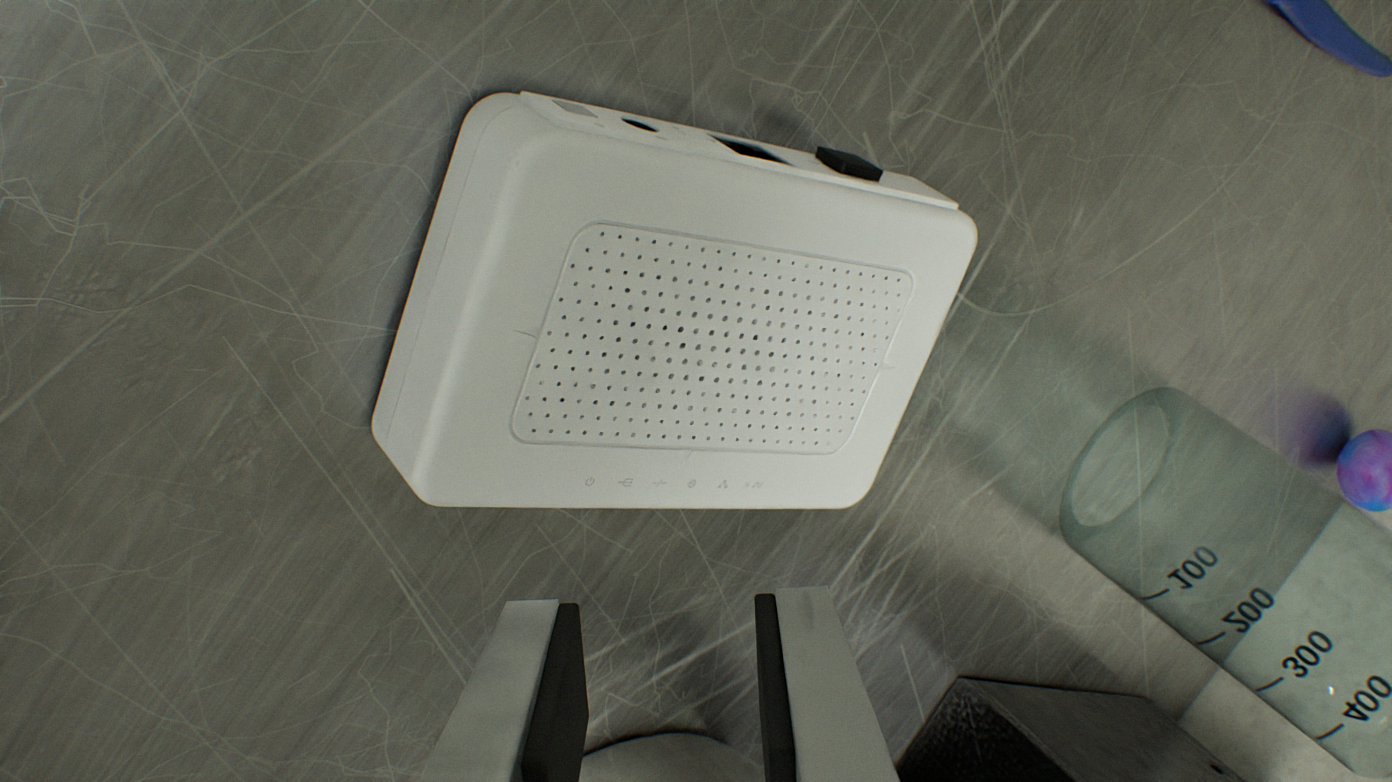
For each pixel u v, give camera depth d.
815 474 0.349
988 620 0.485
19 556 0.268
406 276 0.290
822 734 0.104
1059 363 0.434
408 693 0.347
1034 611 0.500
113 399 0.265
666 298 0.295
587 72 0.290
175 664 0.303
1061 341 0.429
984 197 0.377
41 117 0.230
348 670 0.333
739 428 0.326
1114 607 0.535
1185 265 0.449
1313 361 0.536
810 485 0.350
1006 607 0.487
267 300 0.274
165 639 0.298
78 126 0.235
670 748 0.399
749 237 0.300
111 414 0.266
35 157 0.233
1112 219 0.414
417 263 0.290
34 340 0.249
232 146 0.254
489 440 0.287
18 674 0.280
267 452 0.291
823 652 0.120
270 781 0.336
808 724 0.106
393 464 0.311
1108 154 0.398
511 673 0.119
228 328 0.272
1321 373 0.545
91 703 0.294
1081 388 0.448
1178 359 0.474
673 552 0.376
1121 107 0.392
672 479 0.322
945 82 0.348
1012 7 0.349
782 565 0.405
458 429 0.281
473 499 0.292
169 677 0.303
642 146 0.276
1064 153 0.387
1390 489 0.565
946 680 0.489
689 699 0.412
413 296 0.287
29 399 0.254
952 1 0.336
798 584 0.413
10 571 0.268
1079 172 0.395
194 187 0.254
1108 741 0.507
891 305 0.335
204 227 0.259
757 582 0.402
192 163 0.251
